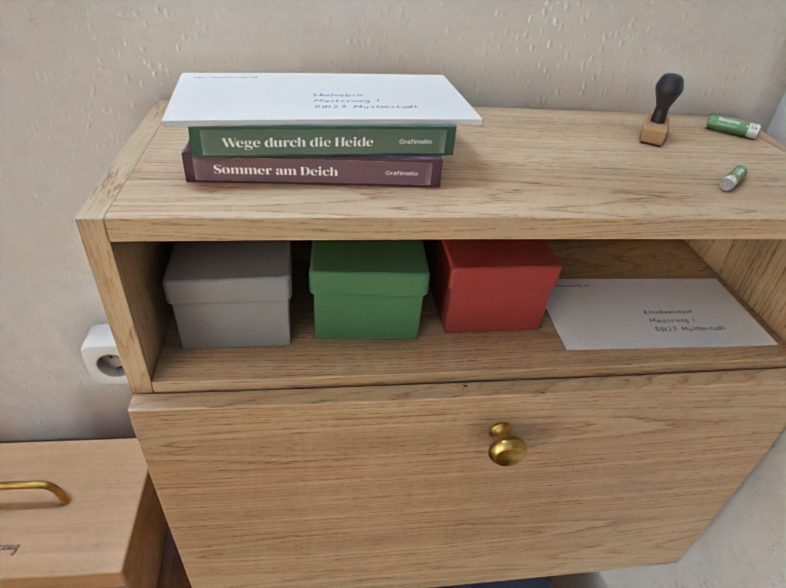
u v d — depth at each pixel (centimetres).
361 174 39.3
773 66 57.0
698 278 60.7
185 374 44.3
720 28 54.0
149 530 62.7
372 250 47.1
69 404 76.4
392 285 45.1
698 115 59.4
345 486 51.7
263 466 48.4
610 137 51.6
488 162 44.8
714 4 52.5
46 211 58.1
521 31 52.2
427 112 39.3
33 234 59.6
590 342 50.5
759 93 58.8
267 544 56.8
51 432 79.5
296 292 54.0
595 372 48.6
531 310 50.0
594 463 54.2
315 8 49.1
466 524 58.8
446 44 52.3
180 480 48.4
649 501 60.4
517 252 48.3
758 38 55.0
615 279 59.1
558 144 49.2
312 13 49.3
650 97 57.8
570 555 66.5
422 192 39.7
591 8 51.6
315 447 47.6
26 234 59.5
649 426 51.3
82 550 54.8
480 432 48.9
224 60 50.9
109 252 35.7
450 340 49.7
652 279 59.6
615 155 48.0
